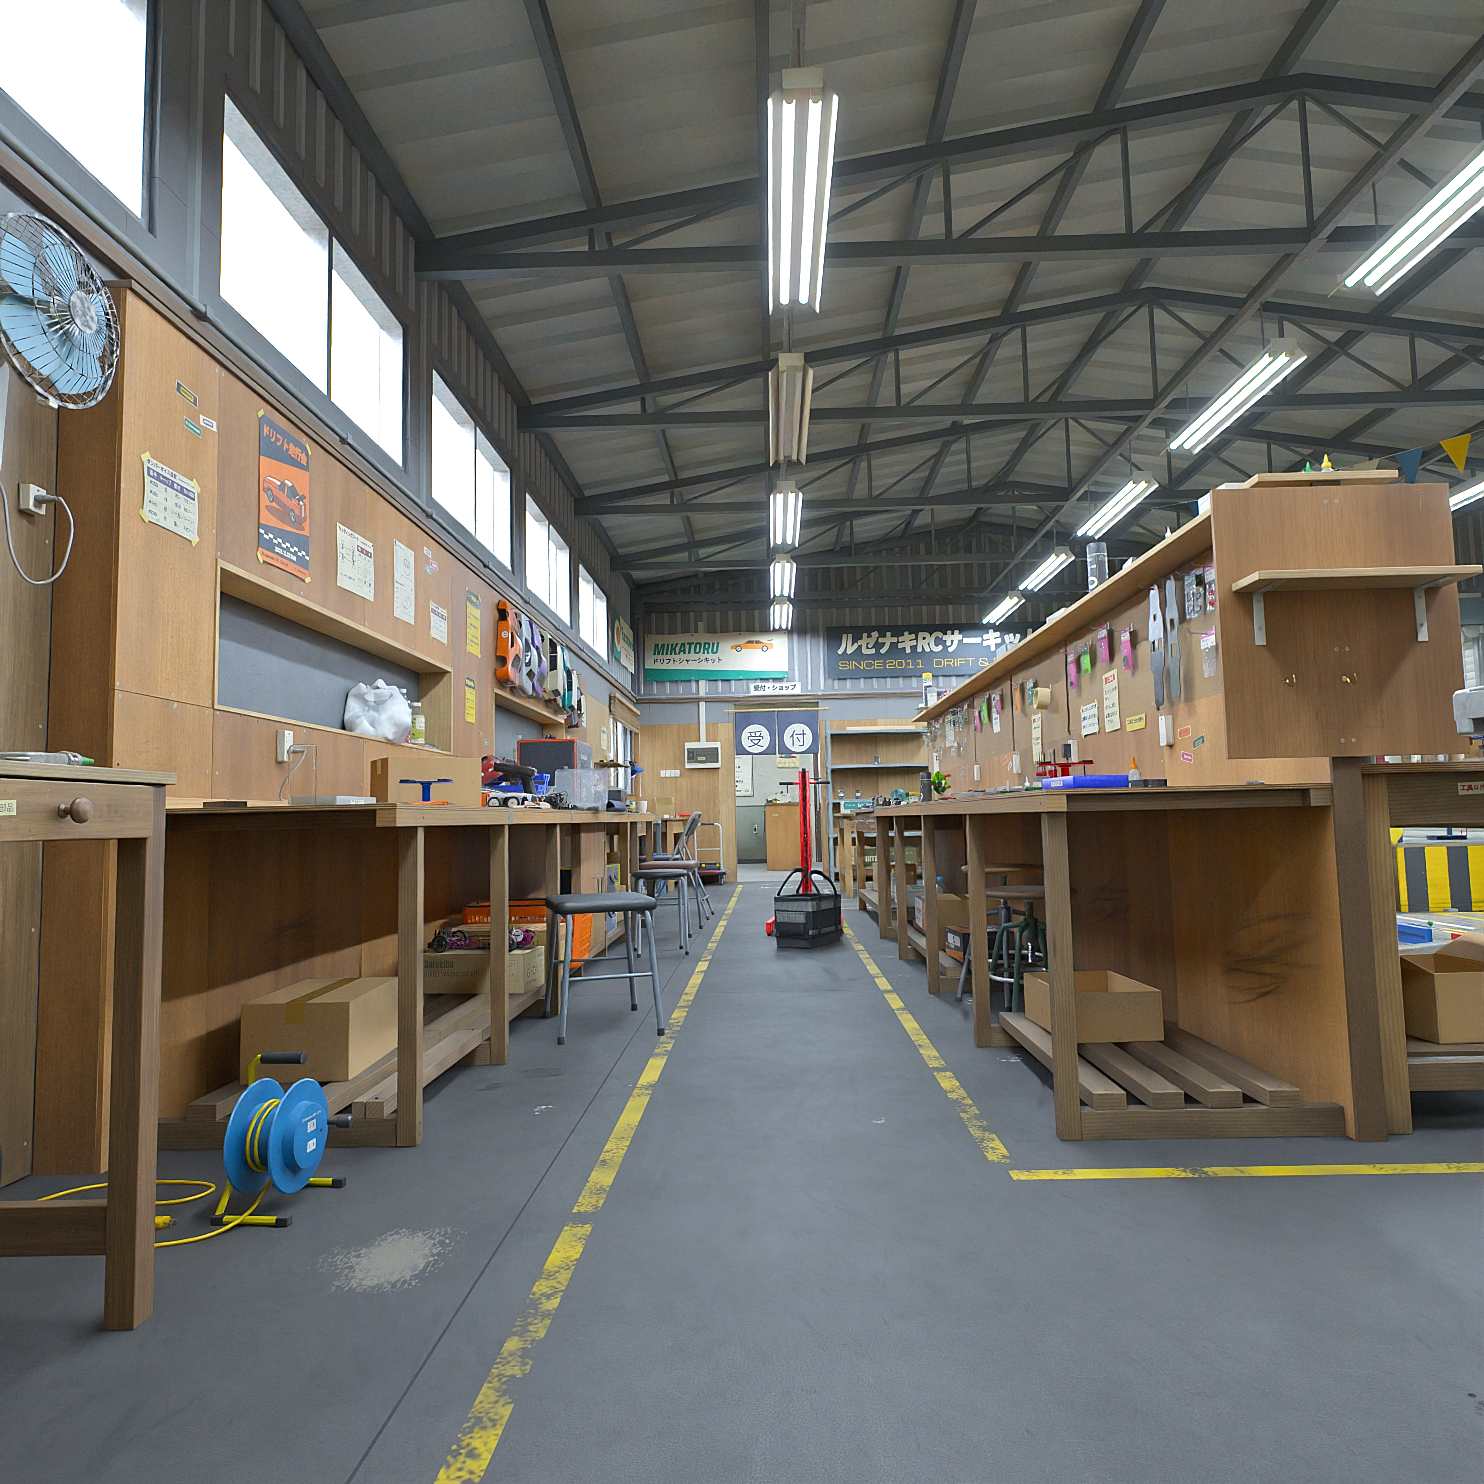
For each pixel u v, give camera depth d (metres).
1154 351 6.242
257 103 3.120
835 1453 1.107
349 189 3.808
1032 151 4.870
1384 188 5.309
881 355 6.281
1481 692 0.941
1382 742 2.144
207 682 2.504
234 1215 1.830
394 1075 2.435
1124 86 4.322
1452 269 5.895
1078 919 3.984
